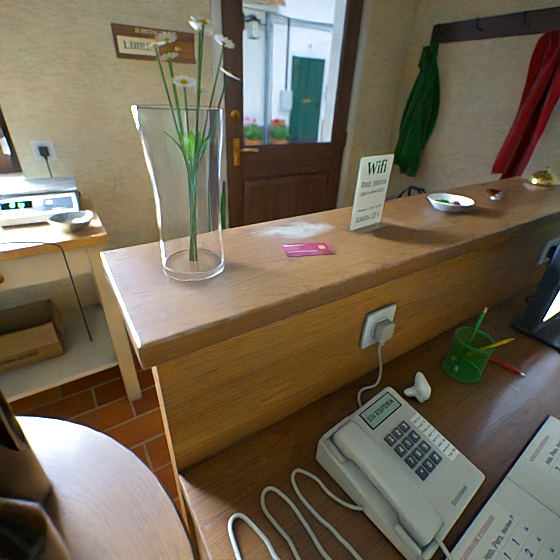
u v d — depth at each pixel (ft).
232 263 1.727
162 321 1.275
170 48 4.914
